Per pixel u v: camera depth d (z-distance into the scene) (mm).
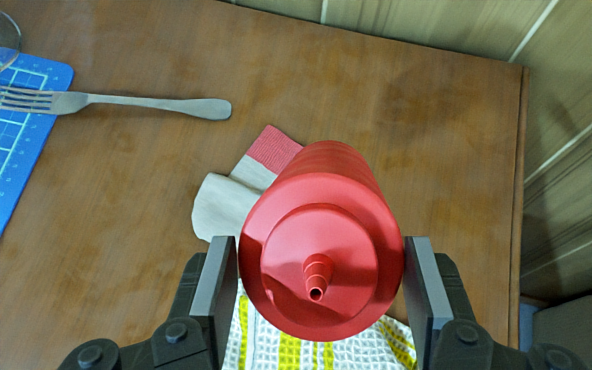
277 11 590
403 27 571
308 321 166
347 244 163
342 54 556
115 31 549
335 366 407
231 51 549
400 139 523
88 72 530
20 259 460
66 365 129
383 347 415
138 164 497
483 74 556
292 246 164
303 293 165
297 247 164
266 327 415
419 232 488
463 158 519
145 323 446
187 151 505
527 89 555
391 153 517
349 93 539
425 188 505
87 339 439
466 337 132
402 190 503
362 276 164
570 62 572
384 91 542
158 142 507
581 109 639
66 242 467
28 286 452
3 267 457
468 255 483
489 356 129
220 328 152
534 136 707
